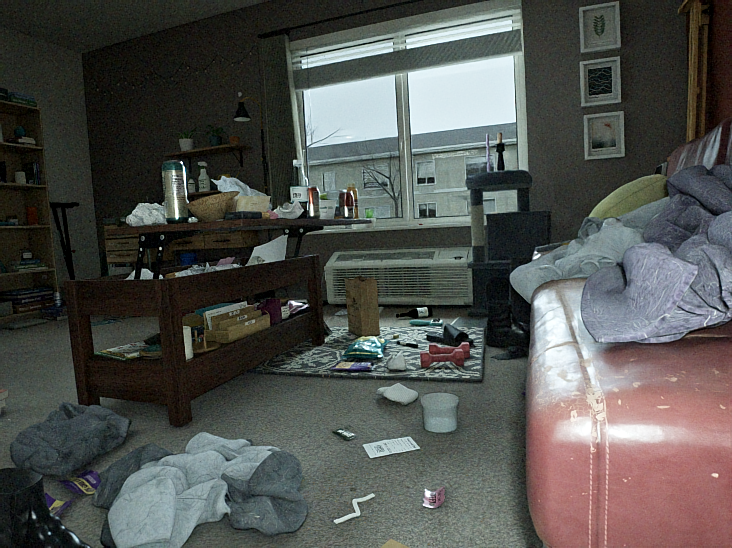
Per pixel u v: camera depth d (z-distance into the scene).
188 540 0.858
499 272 2.841
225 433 1.336
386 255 3.350
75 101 4.266
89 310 1.483
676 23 2.704
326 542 0.838
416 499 0.959
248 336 1.754
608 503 0.348
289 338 2.031
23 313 3.493
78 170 4.294
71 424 1.231
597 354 0.455
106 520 0.832
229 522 0.911
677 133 2.766
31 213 3.637
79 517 0.941
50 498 0.996
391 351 2.114
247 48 3.707
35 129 3.665
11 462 1.196
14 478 0.764
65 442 1.194
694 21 2.313
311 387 1.701
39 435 1.176
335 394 1.615
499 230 2.832
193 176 4.011
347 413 1.440
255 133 3.759
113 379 1.477
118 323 3.257
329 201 1.790
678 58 2.721
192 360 1.452
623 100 2.848
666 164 2.418
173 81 3.986
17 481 0.765
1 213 3.608
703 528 0.324
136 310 1.411
